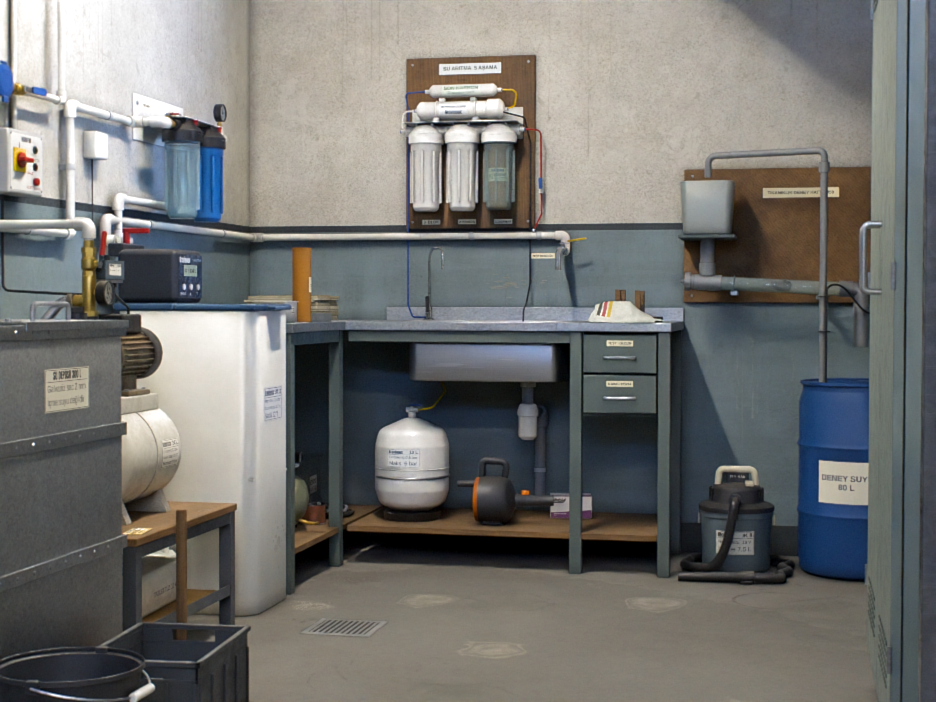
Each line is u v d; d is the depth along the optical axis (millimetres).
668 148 5613
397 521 5431
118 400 3448
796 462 5547
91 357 3314
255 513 4464
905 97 2727
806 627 4328
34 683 2656
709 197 5343
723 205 5336
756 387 5570
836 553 5049
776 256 5524
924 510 1721
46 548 3122
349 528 5344
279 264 5944
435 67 5772
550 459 5739
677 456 5588
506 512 5309
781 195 5513
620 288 5665
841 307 5498
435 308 5802
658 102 5616
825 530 5074
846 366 5500
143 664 2794
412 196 5670
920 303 2730
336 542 5307
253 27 5939
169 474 4105
